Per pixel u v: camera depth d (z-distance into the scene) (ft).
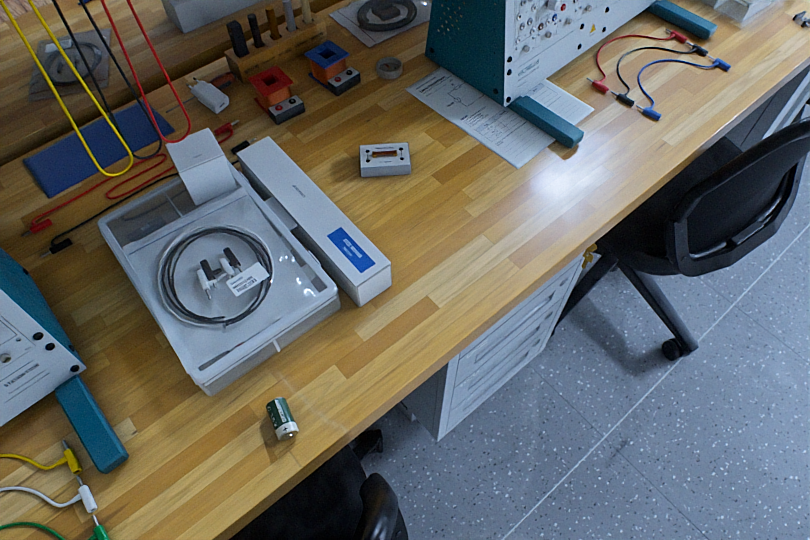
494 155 3.092
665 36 3.674
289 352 2.462
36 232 2.825
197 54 3.612
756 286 5.516
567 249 2.747
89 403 2.251
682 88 3.390
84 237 2.813
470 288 2.632
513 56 3.021
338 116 3.272
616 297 5.463
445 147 3.128
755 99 3.336
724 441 4.691
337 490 3.070
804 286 5.511
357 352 2.460
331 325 2.533
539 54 3.181
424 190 2.959
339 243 2.535
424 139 3.163
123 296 2.623
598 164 3.051
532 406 4.879
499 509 4.424
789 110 5.490
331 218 2.615
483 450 4.678
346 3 3.898
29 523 2.071
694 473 4.553
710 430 4.744
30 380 2.214
